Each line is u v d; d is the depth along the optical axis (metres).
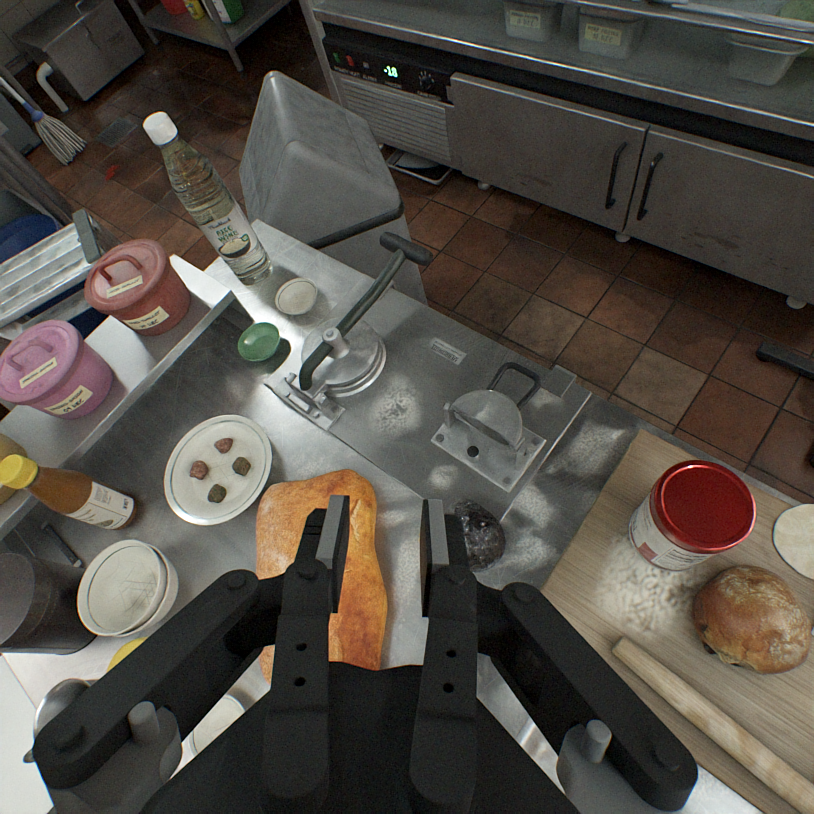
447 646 0.117
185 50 3.077
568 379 0.691
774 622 0.461
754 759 0.452
